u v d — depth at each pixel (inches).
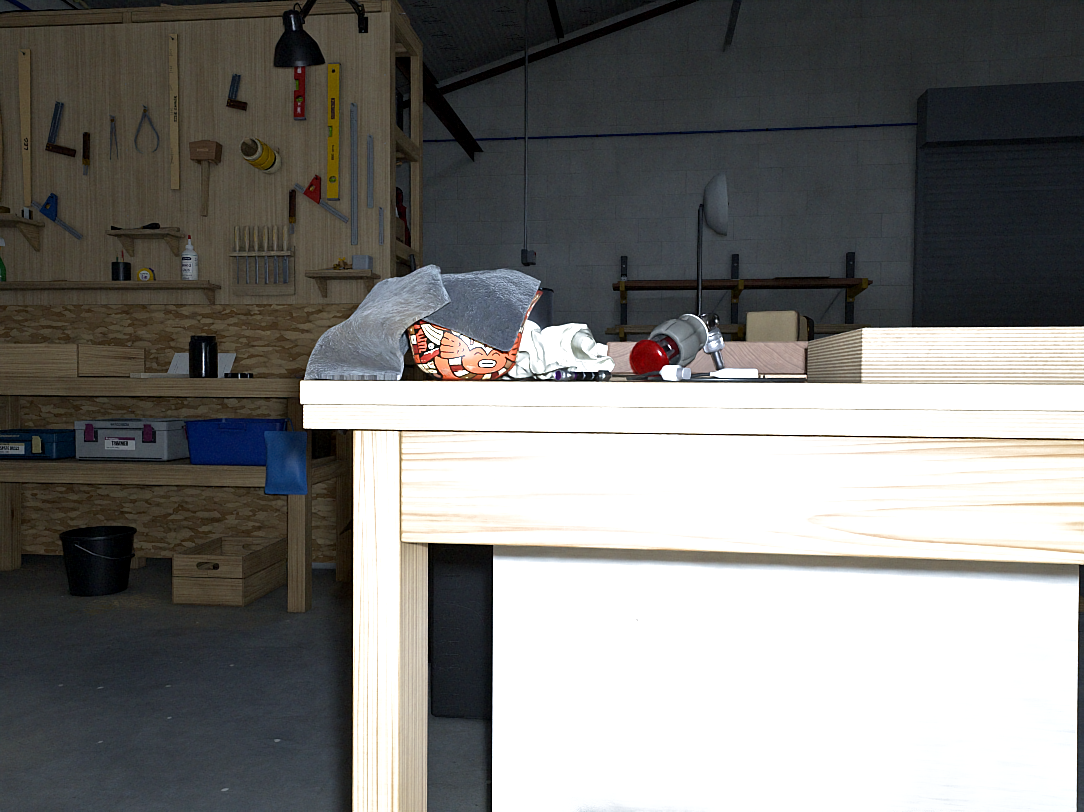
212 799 73.51
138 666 107.10
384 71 151.89
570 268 335.05
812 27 320.99
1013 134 301.89
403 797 27.00
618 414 24.19
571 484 25.53
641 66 329.48
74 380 132.12
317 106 153.66
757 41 323.67
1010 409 22.78
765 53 323.41
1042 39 310.94
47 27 159.92
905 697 39.28
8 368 134.42
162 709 93.29
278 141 154.77
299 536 131.00
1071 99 299.24
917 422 23.15
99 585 141.36
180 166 157.32
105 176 159.26
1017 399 22.74
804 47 321.54
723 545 24.99
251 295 156.22
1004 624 38.65
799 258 323.72
